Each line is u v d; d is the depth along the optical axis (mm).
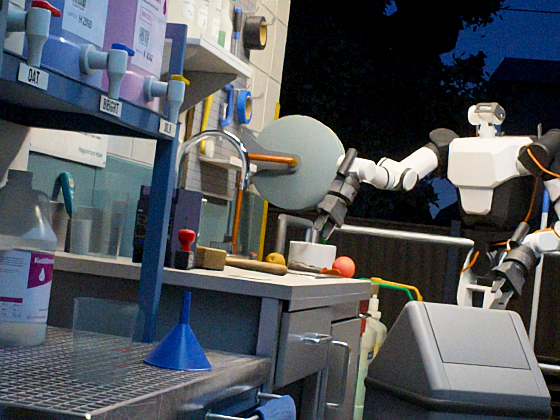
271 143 3975
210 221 3752
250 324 2230
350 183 3654
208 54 2950
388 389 2940
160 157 2192
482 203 3863
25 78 1553
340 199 3645
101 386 1541
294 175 3948
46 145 2466
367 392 3055
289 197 3948
